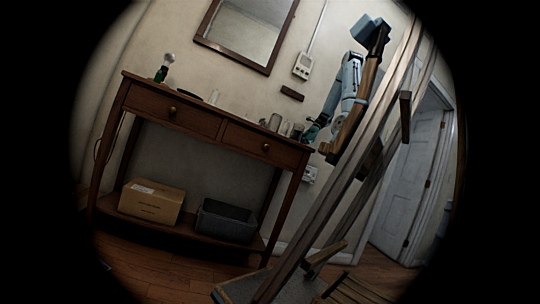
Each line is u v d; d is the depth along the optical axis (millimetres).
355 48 1339
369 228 1509
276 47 1135
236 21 1061
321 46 1253
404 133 636
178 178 1058
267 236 1254
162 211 806
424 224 1801
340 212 1418
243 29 1078
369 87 478
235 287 613
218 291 570
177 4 963
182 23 985
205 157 1093
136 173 987
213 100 948
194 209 1098
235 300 551
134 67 934
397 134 754
